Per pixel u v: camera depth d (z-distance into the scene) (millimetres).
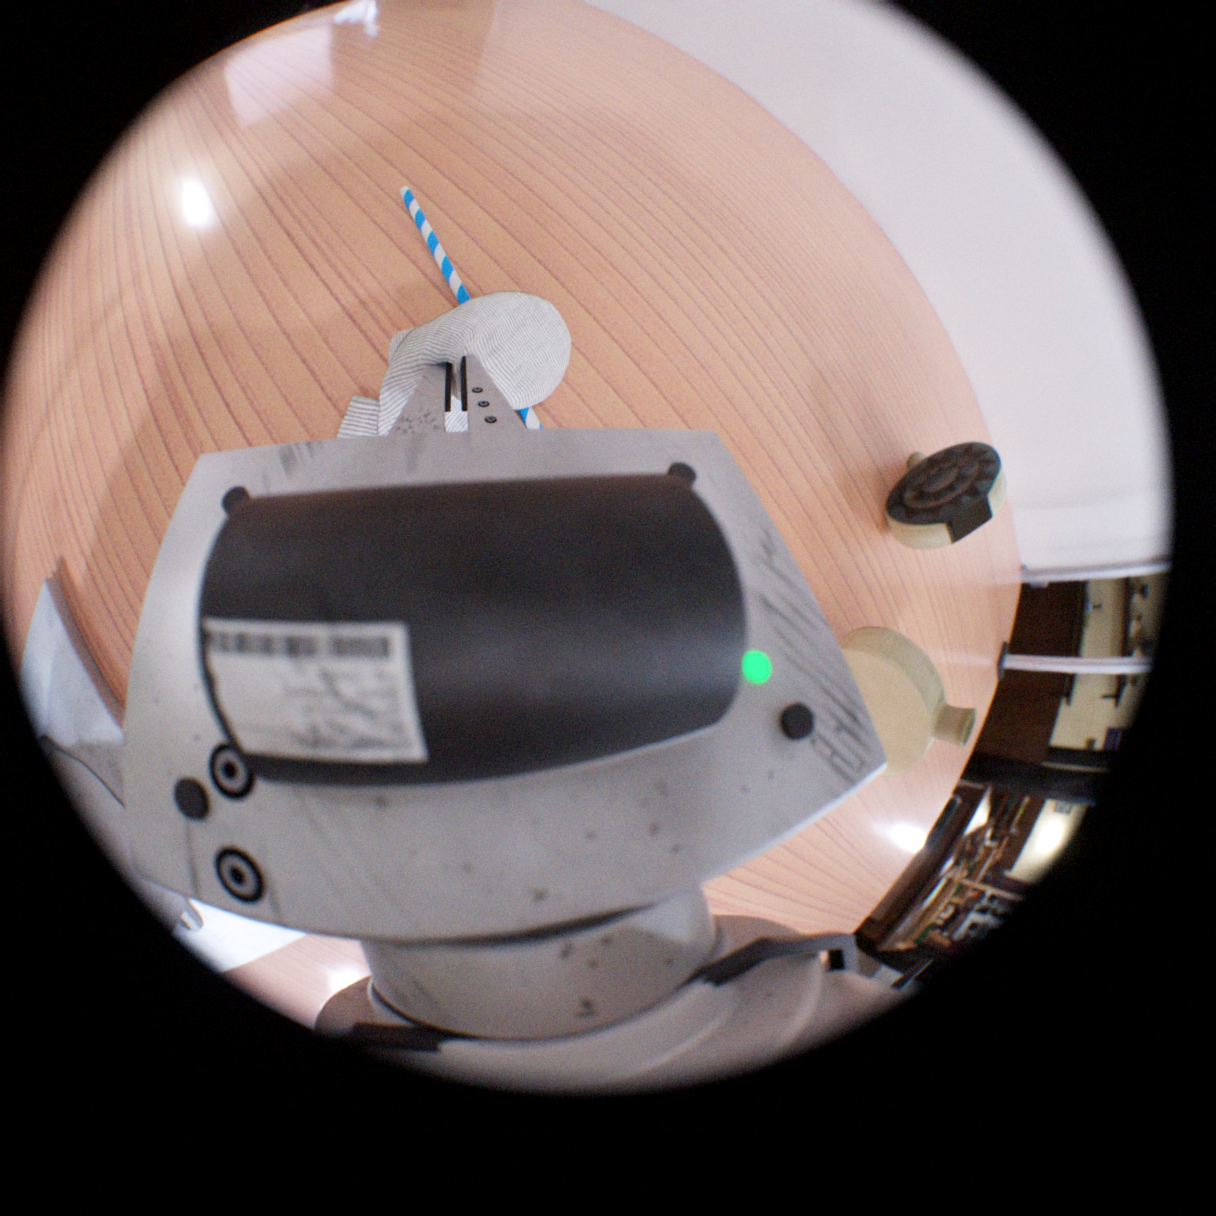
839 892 258
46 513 86
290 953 96
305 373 168
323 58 169
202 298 145
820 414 278
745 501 80
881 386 321
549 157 230
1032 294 259
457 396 141
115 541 117
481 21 238
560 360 195
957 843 621
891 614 290
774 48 268
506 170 217
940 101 163
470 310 147
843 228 360
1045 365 302
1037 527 450
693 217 264
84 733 69
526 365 174
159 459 134
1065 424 310
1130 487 193
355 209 182
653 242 246
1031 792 773
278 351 164
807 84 296
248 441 156
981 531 405
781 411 262
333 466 65
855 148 340
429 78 206
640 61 303
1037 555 471
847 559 272
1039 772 796
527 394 176
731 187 291
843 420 288
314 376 170
